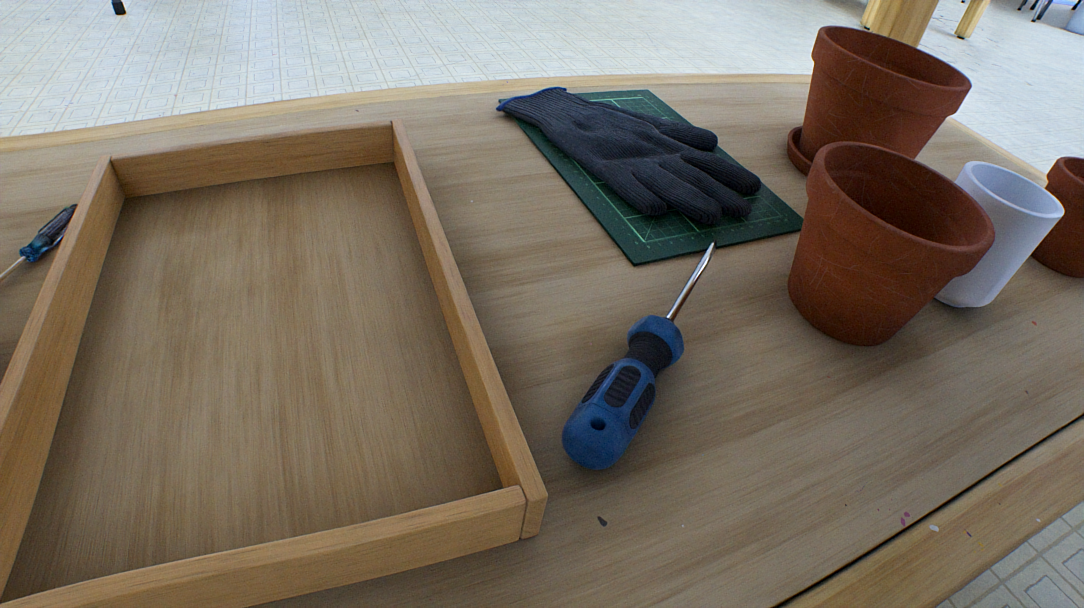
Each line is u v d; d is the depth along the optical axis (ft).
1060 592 1.595
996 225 1.139
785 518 0.868
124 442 0.808
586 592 0.758
